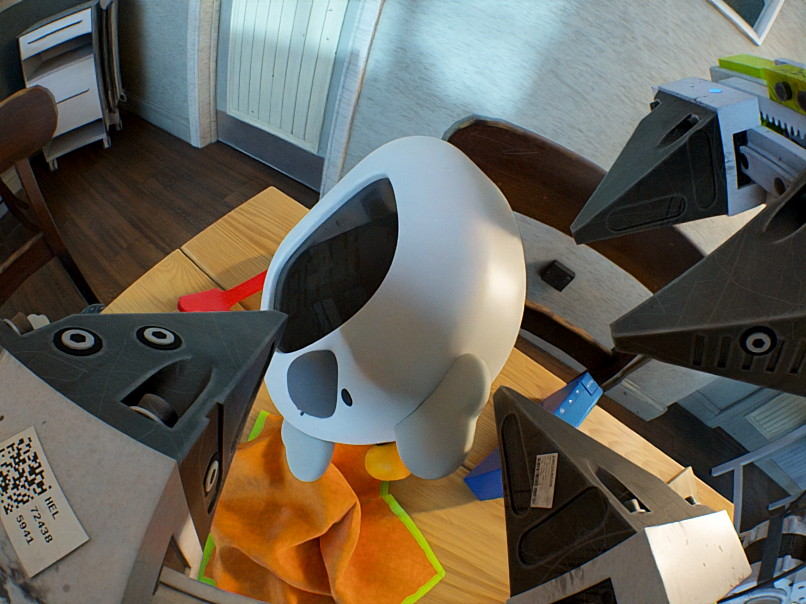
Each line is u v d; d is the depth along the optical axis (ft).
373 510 0.719
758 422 4.124
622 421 4.208
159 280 0.925
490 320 0.274
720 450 4.441
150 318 0.168
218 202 4.373
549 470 0.218
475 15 2.257
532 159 1.265
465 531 0.780
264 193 1.263
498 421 0.312
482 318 0.267
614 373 1.785
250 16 3.248
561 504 0.192
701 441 4.428
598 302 3.679
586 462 0.207
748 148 0.212
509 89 2.627
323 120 4.068
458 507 0.817
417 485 0.828
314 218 0.422
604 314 3.741
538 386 1.115
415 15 2.449
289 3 2.985
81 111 3.371
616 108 2.276
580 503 0.180
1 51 1.487
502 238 0.295
